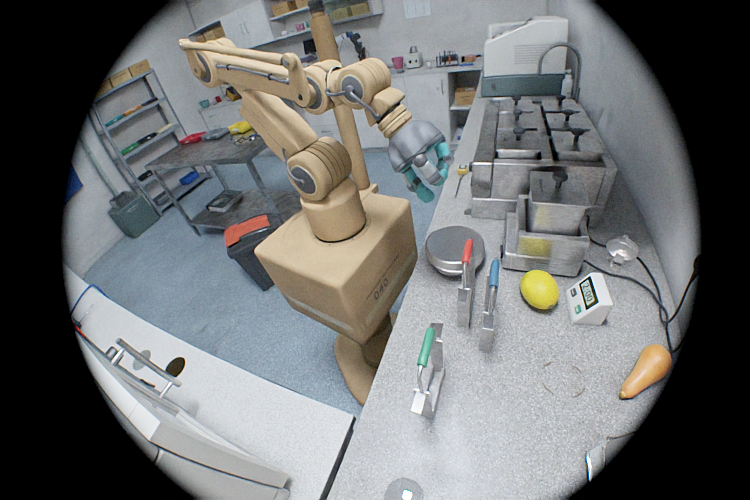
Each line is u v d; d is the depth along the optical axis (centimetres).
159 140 362.7
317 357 159.0
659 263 59.8
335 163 62.6
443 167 49.4
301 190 65.8
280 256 72.4
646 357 41.2
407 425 47.1
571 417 42.1
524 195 70.9
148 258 277.7
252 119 62.6
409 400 50.4
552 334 54.1
